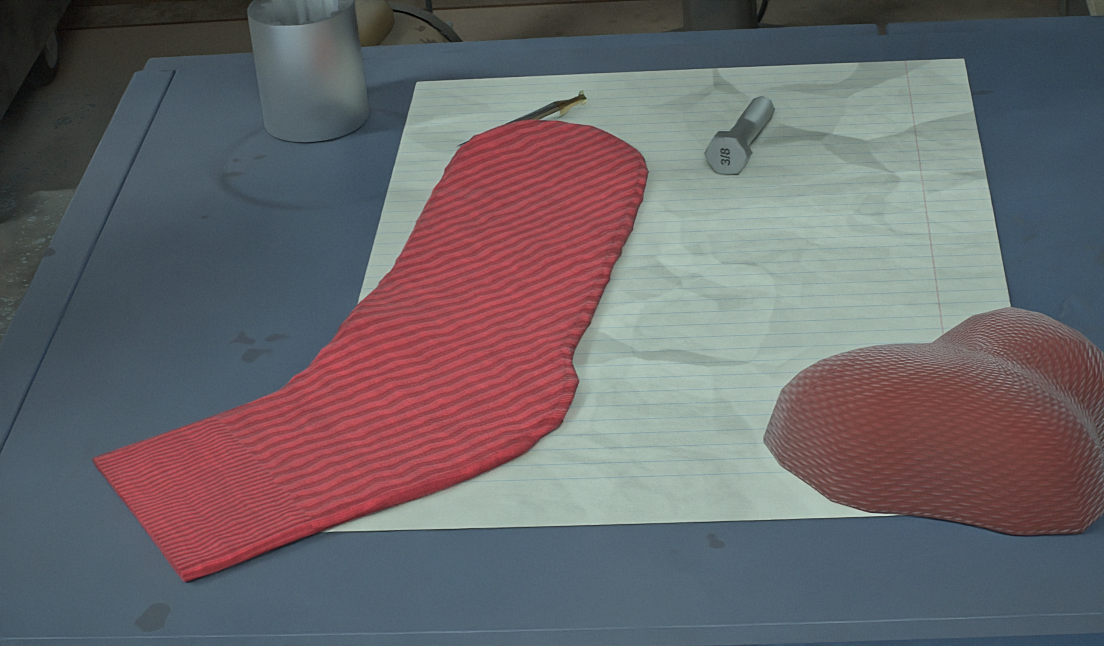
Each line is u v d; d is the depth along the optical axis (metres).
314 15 0.921
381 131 0.916
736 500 0.691
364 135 0.914
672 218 0.837
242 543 0.685
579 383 0.751
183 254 0.845
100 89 3.144
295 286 0.819
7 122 3.081
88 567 0.688
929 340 0.756
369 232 0.848
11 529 0.708
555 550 0.679
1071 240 0.805
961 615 0.639
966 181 0.844
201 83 0.967
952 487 0.669
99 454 0.739
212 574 0.681
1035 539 0.665
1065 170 0.847
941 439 0.666
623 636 0.643
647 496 0.696
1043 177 0.844
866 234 0.817
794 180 0.854
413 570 0.676
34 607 0.674
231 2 3.346
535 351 0.759
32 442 0.748
